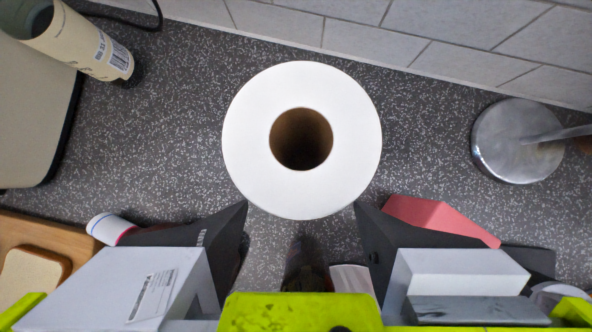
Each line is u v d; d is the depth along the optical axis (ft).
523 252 1.057
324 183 0.410
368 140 0.411
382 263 0.293
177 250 0.244
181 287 0.202
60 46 0.811
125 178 1.175
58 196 1.182
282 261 1.138
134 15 1.205
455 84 1.146
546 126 1.085
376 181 1.139
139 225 1.165
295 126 0.557
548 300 0.818
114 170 1.179
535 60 0.887
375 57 1.117
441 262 0.227
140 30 1.202
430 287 0.222
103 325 0.170
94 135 1.188
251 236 1.147
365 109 0.413
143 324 0.171
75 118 1.194
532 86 1.046
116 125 1.187
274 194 0.412
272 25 1.065
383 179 1.139
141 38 1.200
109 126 1.188
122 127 1.186
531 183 1.083
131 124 1.185
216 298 0.285
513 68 0.960
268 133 0.416
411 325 0.216
